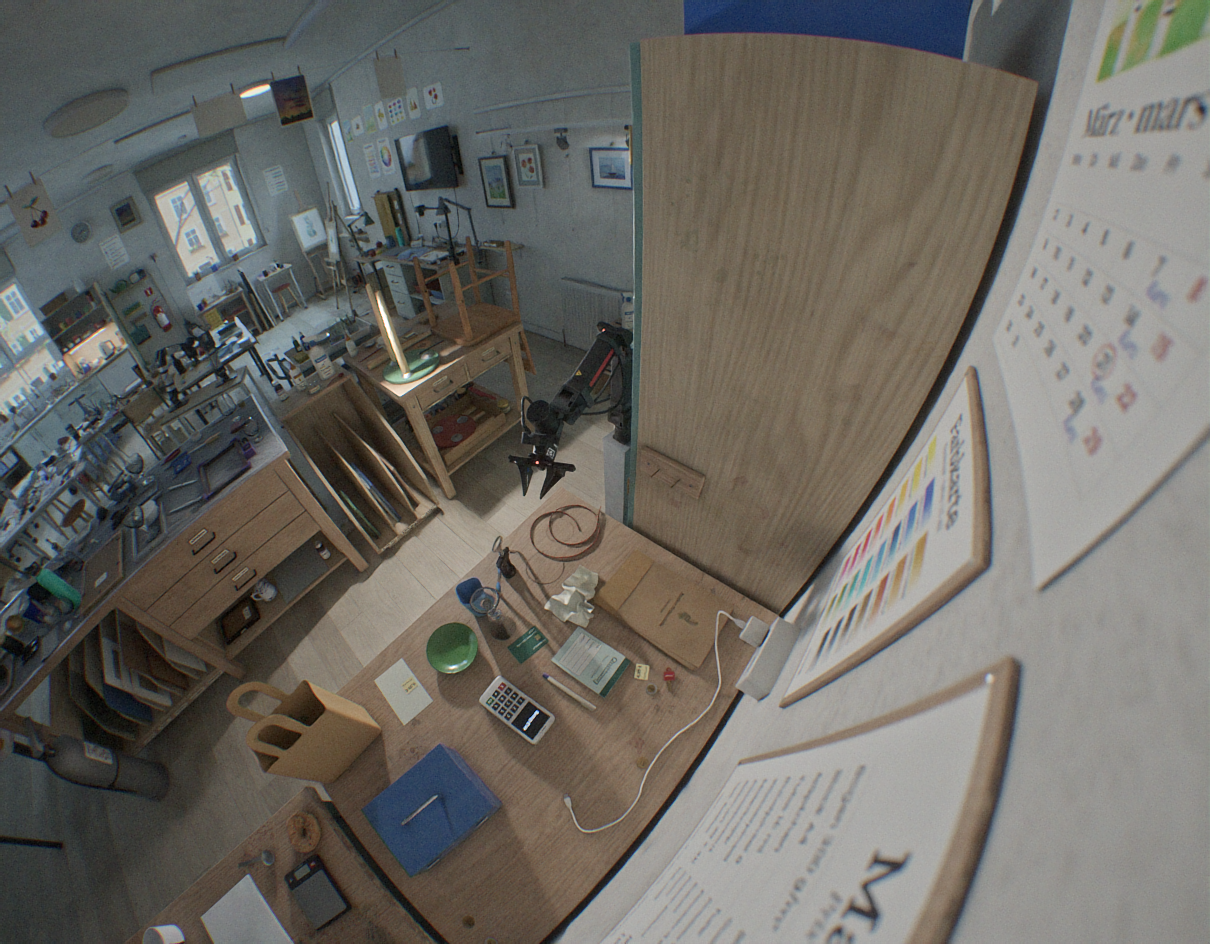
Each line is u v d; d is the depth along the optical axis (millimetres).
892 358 421
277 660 1627
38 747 546
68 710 846
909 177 287
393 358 1879
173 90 1426
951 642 161
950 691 128
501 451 2593
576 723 747
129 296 3299
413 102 2712
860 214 349
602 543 1064
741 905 150
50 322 2462
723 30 337
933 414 403
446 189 3223
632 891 370
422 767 619
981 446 218
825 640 402
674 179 472
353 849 531
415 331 2204
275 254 4798
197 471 1348
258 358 2801
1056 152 140
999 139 195
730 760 483
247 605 1673
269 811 1102
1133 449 68
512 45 1897
